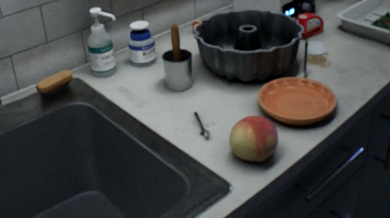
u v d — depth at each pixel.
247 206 0.667
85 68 1.165
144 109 0.948
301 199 0.822
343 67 0.992
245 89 0.969
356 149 0.930
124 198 0.953
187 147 0.808
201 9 1.386
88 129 1.014
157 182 0.814
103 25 1.094
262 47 1.136
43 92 1.021
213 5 1.413
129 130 0.878
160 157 0.789
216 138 0.821
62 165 1.020
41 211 1.006
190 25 1.348
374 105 0.882
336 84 0.930
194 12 1.371
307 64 1.031
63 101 1.015
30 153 0.968
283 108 0.863
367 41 1.092
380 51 1.032
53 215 0.998
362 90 0.891
